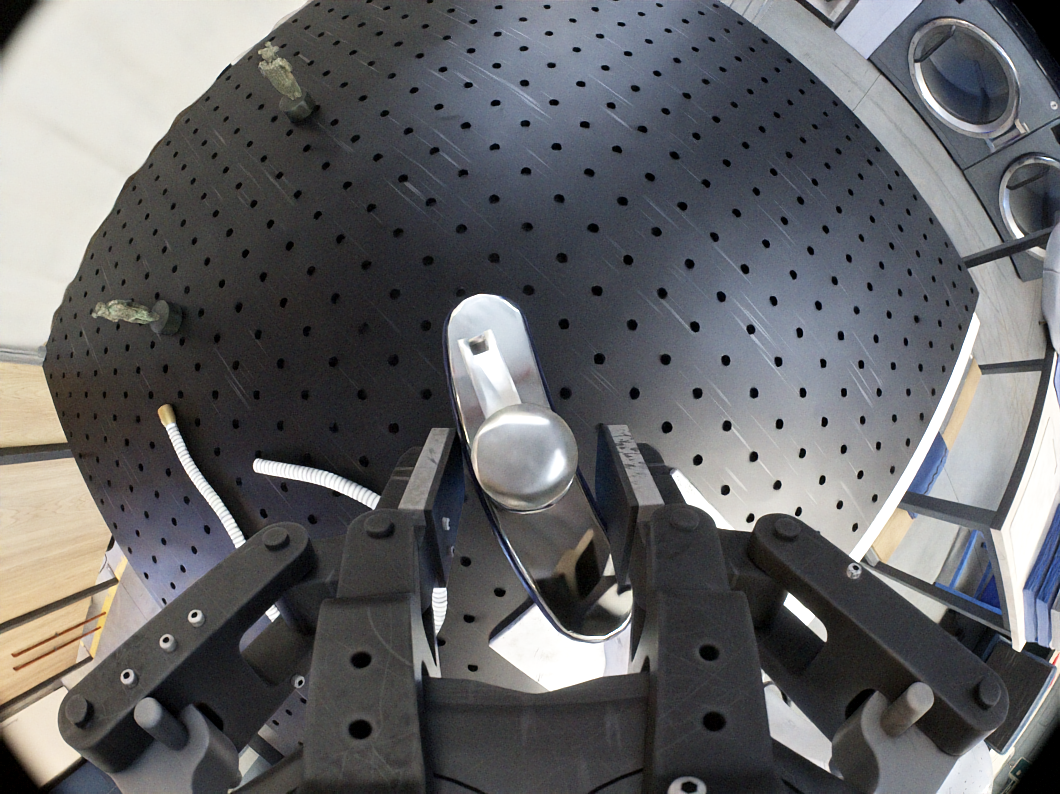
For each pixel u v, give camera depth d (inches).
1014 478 14.76
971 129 38.10
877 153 16.92
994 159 37.61
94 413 17.03
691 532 2.52
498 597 16.61
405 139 17.10
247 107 17.30
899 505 27.12
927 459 39.61
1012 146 30.85
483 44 17.21
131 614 48.84
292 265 17.01
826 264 16.79
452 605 16.62
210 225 17.13
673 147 16.98
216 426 16.89
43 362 17.17
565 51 17.16
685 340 16.78
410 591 2.11
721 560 2.24
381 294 16.93
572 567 3.55
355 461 16.79
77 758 31.38
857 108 49.70
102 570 49.07
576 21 17.34
